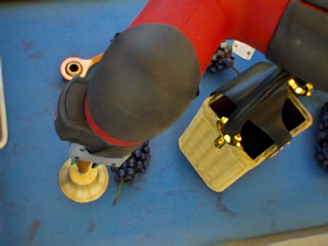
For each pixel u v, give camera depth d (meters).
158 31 0.452
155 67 0.433
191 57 0.458
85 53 0.932
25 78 0.901
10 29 0.927
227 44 0.943
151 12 0.479
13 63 0.907
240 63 0.969
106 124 0.488
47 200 0.839
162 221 0.854
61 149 0.869
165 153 0.892
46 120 0.882
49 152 0.865
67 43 0.933
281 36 0.503
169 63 0.439
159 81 0.432
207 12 0.487
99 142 0.542
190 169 0.889
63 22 0.946
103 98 0.466
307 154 0.928
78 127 0.529
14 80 0.897
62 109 0.530
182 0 0.483
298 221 0.886
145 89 0.436
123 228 0.841
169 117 0.463
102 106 0.473
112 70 0.446
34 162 0.856
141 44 0.441
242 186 0.892
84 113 0.538
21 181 0.843
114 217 0.845
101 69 0.464
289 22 0.494
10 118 0.874
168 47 0.445
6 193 0.834
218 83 0.949
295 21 0.493
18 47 0.918
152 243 0.840
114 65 0.445
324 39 0.487
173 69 0.440
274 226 0.877
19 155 0.856
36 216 0.828
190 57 0.457
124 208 0.852
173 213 0.860
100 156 0.571
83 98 0.541
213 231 0.860
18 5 0.944
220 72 0.957
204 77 0.949
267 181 0.901
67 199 0.844
